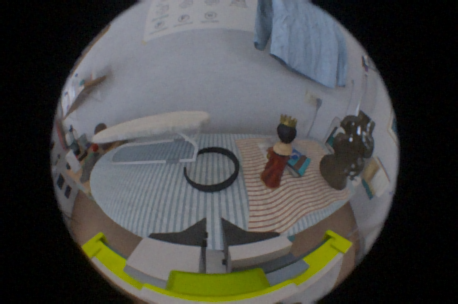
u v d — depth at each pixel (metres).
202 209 0.190
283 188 0.226
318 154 0.334
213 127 0.544
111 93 0.307
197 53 0.301
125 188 0.194
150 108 0.433
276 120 0.531
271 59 0.321
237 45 0.286
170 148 0.323
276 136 0.400
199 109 0.474
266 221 0.171
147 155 0.292
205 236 0.071
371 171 0.360
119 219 0.131
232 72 0.370
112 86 0.283
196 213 0.183
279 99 0.452
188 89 0.405
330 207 0.169
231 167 0.276
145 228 0.139
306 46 0.182
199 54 0.305
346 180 0.158
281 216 0.176
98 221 0.490
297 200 0.200
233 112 0.496
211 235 0.153
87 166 0.227
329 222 0.724
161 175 0.242
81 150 0.349
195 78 0.376
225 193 0.220
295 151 0.312
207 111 0.484
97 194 0.147
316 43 0.151
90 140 0.446
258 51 0.301
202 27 0.213
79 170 0.215
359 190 0.656
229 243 0.052
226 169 0.271
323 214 0.161
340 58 0.156
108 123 0.418
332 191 0.203
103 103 0.320
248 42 0.274
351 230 0.447
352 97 0.343
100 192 0.157
